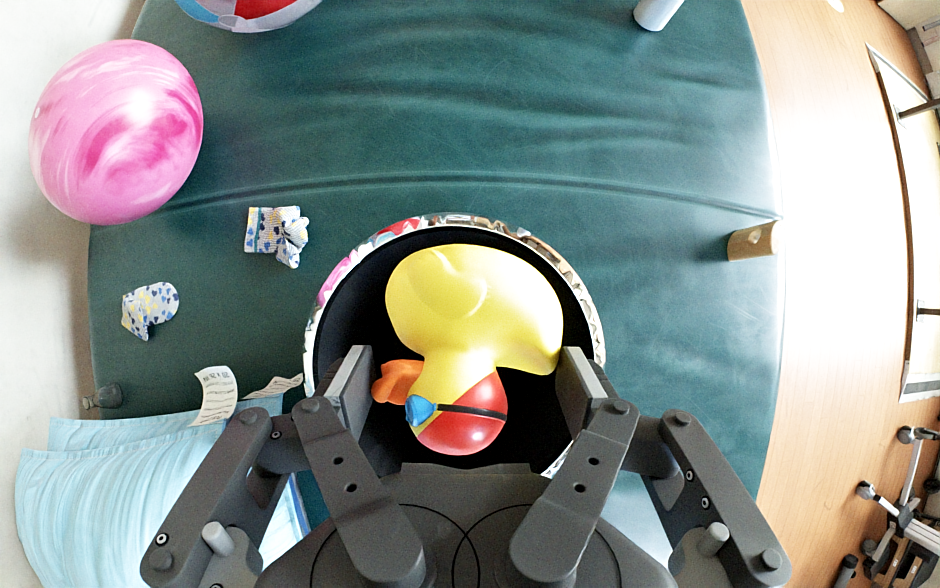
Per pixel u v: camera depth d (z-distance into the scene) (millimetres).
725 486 72
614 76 489
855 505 1263
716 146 512
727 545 61
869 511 1285
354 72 474
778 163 524
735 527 62
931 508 1245
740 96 496
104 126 246
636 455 99
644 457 98
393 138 495
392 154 499
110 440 326
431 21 466
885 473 1254
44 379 513
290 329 532
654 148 512
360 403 122
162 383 532
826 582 1341
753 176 521
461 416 119
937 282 1069
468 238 286
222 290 515
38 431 483
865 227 1047
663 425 95
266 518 86
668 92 496
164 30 416
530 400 403
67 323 586
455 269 117
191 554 54
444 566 59
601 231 531
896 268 1082
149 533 235
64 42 322
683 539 69
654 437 96
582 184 519
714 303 553
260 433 88
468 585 56
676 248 539
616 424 94
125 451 299
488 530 67
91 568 208
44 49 274
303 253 516
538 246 238
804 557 1281
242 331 528
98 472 262
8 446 388
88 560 209
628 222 530
